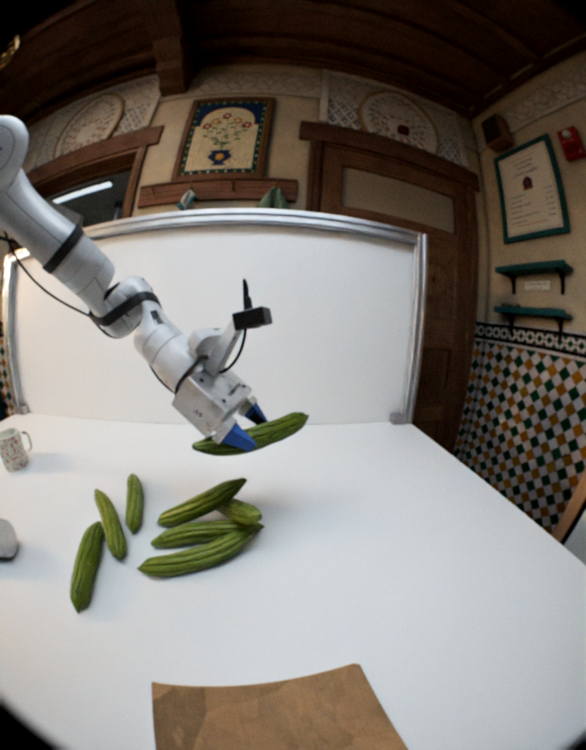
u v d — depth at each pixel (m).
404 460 0.645
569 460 0.818
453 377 1.508
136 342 0.307
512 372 1.263
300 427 0.398
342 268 0.767
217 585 0.265
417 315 0.806
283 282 0.747
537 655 0.097
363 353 0.845
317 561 0.330
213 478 0.524
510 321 1.238
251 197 1.042
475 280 1.364
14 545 0.153
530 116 0.593
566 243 0.765
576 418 0.809
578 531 0.389
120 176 1.640
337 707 0.107
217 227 0.668
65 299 0.602
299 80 0.866
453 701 0.087
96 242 0.585
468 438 1.640
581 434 0.769
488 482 1.386
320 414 0.868
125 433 0.663
